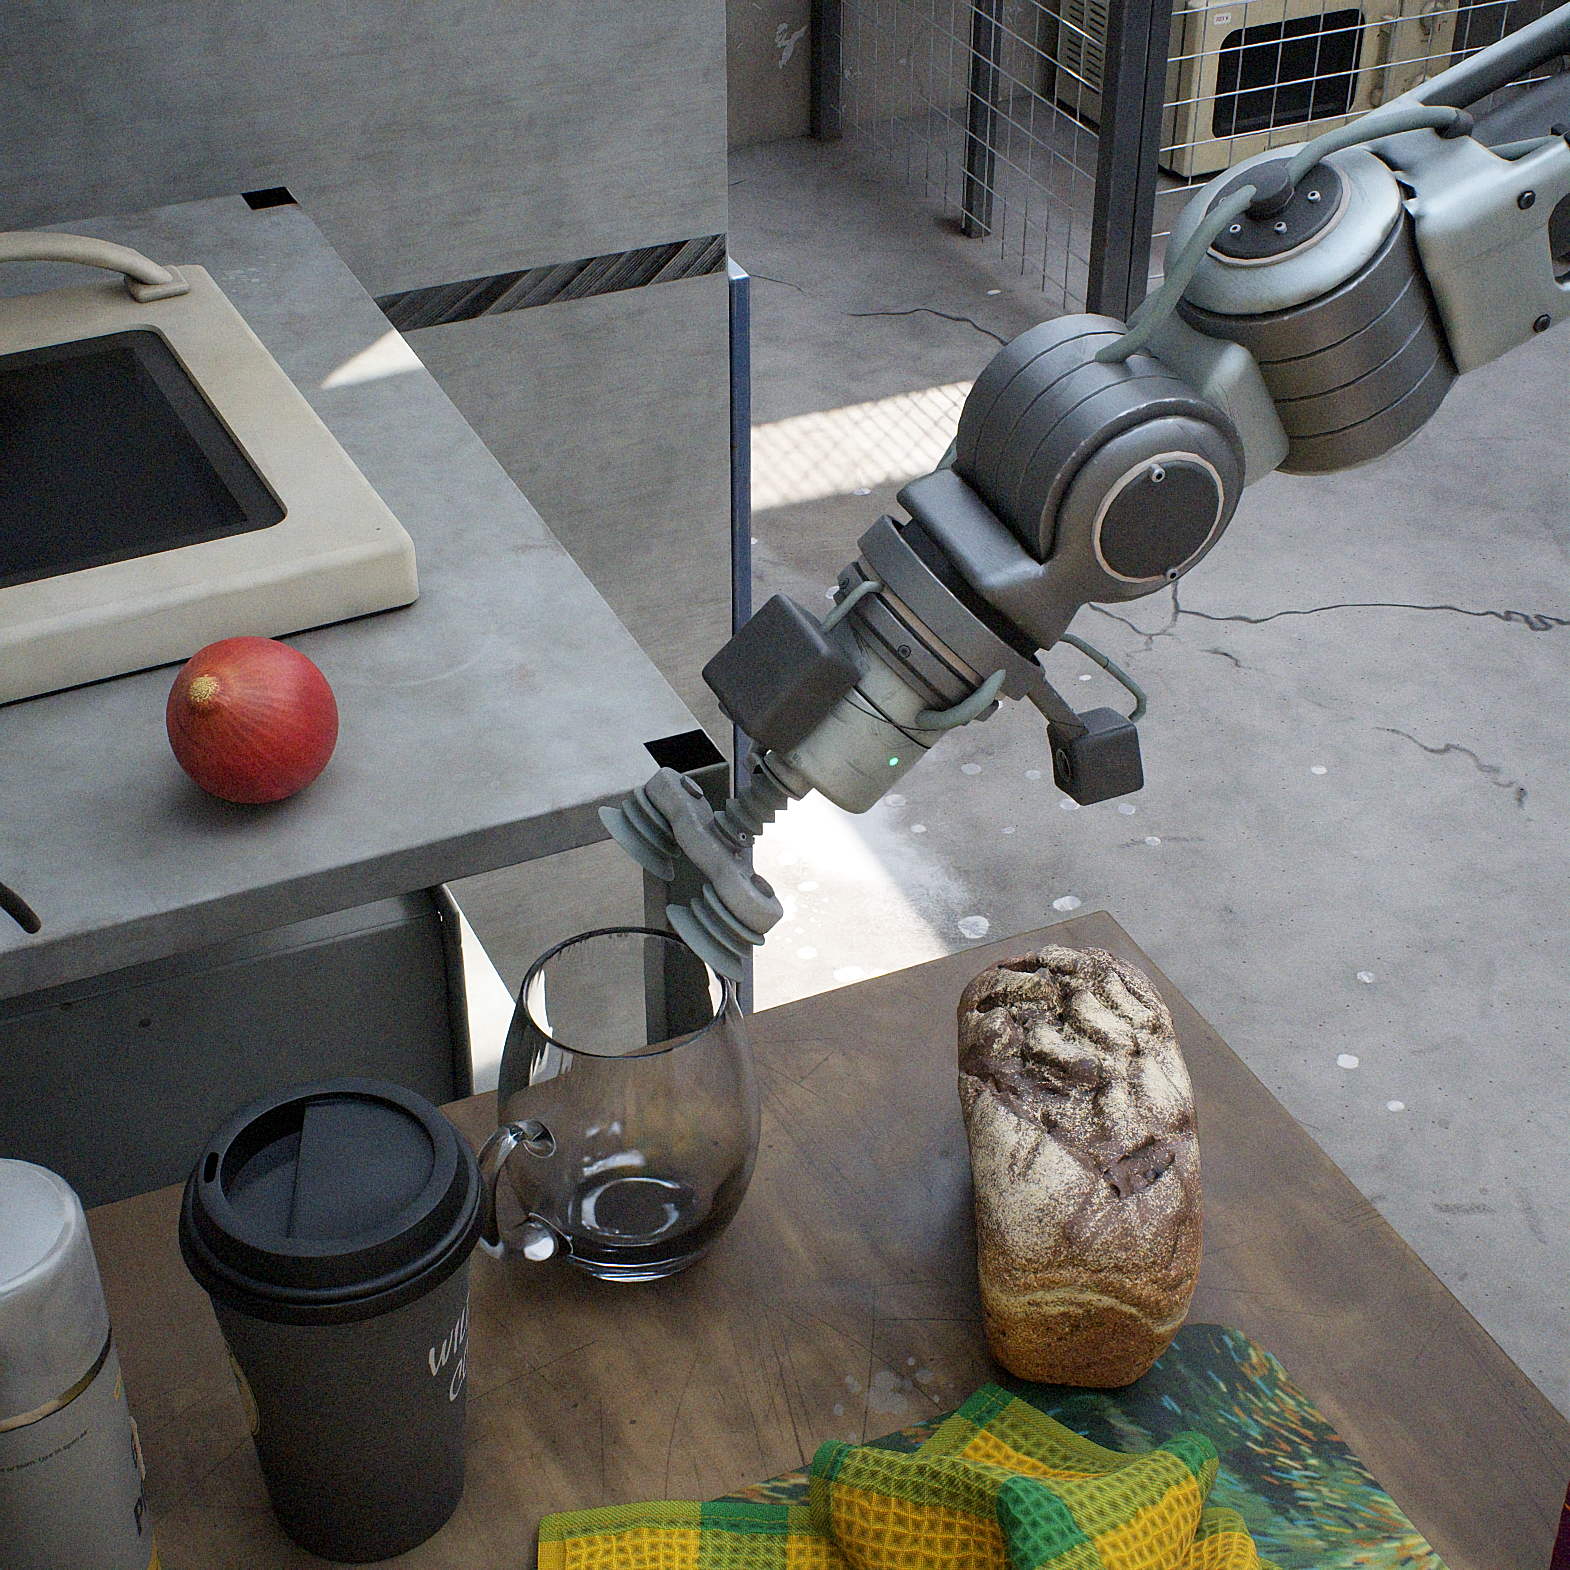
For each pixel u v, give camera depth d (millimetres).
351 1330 830
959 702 793
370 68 1697
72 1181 1354
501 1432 956
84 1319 769
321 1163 851
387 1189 841
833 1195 1055
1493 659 3006
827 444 3421
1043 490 766
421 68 1712
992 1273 933
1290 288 754
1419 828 2743
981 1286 946
